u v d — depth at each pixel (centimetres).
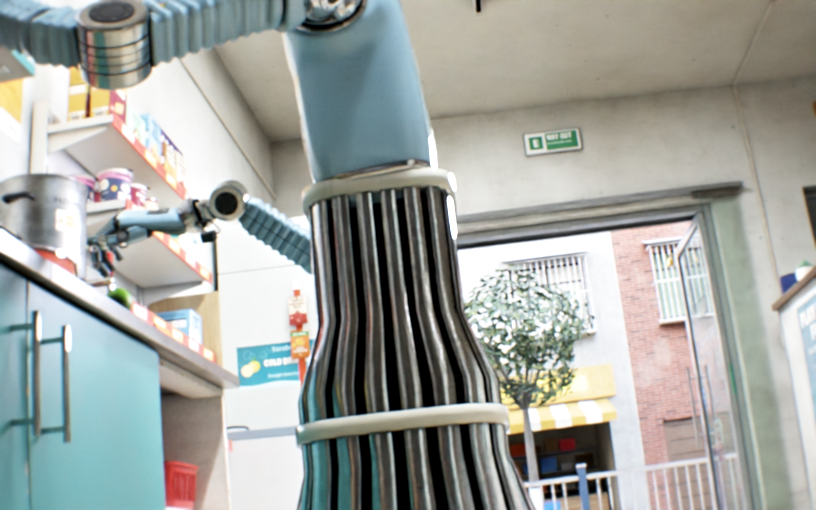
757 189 580.6
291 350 426.9
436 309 129.3
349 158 131.9
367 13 135.9
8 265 124.0
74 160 283.2
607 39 531.2
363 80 134.7
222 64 508.4
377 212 132.9
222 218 163.5
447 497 115.0
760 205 577.6
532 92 589.1
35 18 112.0
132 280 317.4
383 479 116.1
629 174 592.0
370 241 129.5
